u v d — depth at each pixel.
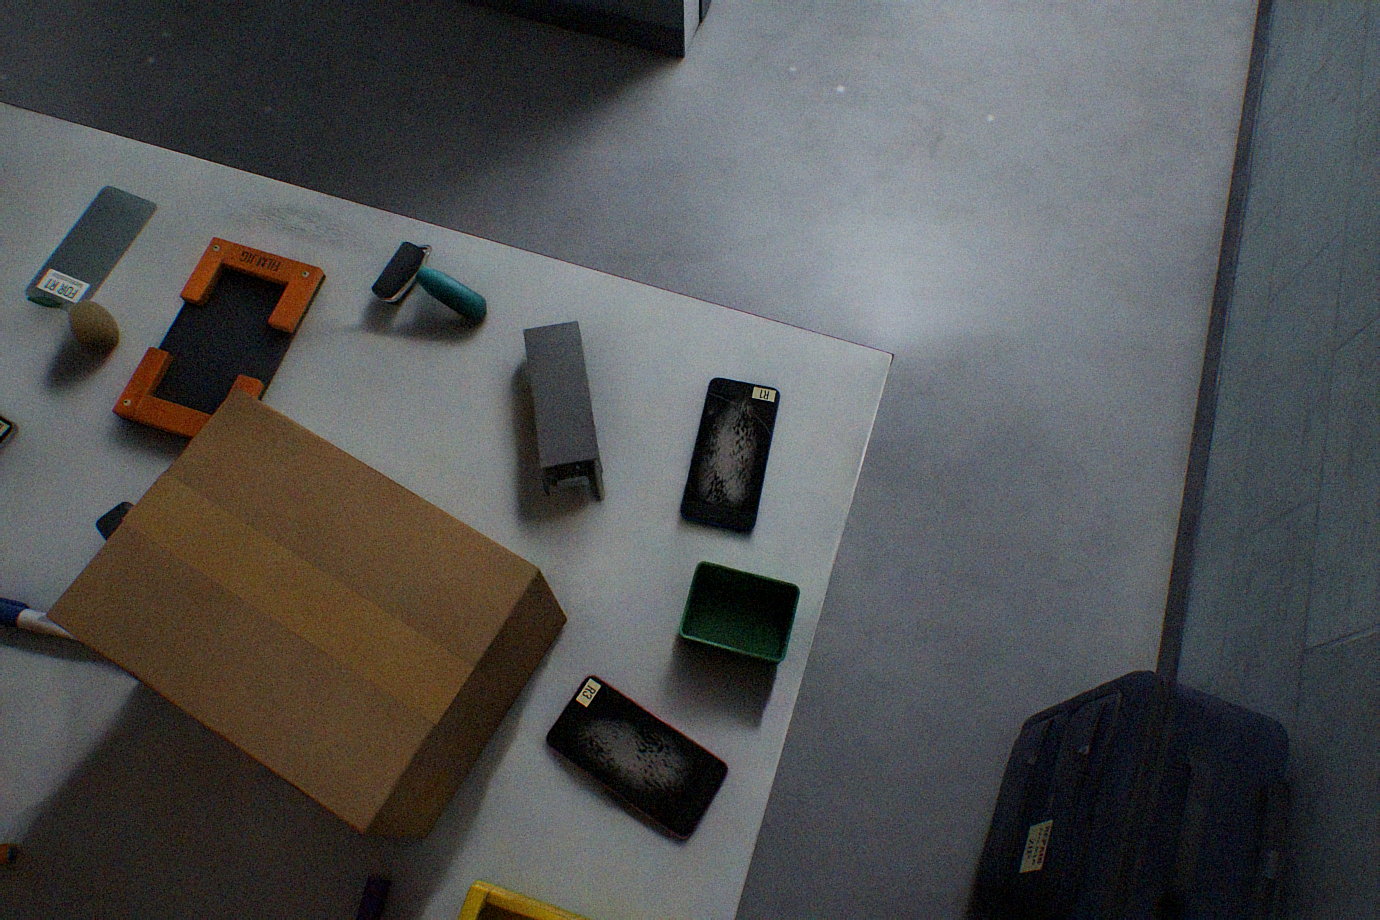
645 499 0.960
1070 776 1.252
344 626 0.743
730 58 2.202
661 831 0.852
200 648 0.737
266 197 1.084
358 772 0.706
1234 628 1.491
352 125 2.133
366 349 1.018
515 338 1.023
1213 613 1.577
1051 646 1.735
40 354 1.015
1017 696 1.704
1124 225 2.047
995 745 1.674
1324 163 1.663
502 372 1.009
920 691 1.706
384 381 1.005
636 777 0.859
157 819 0.855
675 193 2.072
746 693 0.894
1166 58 2.205
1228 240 1.994
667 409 0.995
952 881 1.598
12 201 1.081
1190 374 1.925
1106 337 1.954
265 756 0.709
